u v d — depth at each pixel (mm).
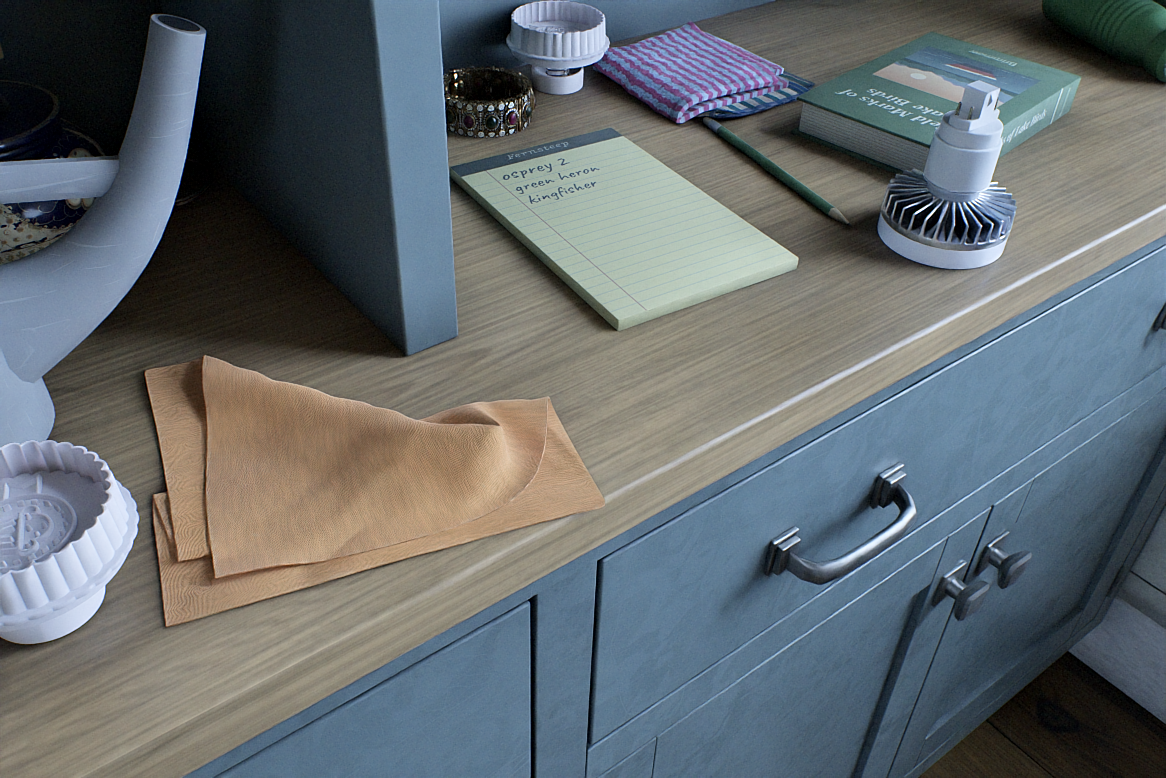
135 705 370
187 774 411
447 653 479
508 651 511
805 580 636
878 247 634
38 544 373
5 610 352
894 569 793
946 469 750
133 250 442
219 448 471
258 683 380
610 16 866
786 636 728
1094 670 1442
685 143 737
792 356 545
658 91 772
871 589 787
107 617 399
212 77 615
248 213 639
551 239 613
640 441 488
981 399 721
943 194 614
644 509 482
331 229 550
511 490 457
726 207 667
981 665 1150
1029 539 1006
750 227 632
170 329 544
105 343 533
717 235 623
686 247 611
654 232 623
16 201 421
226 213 638
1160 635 1336
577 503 453
